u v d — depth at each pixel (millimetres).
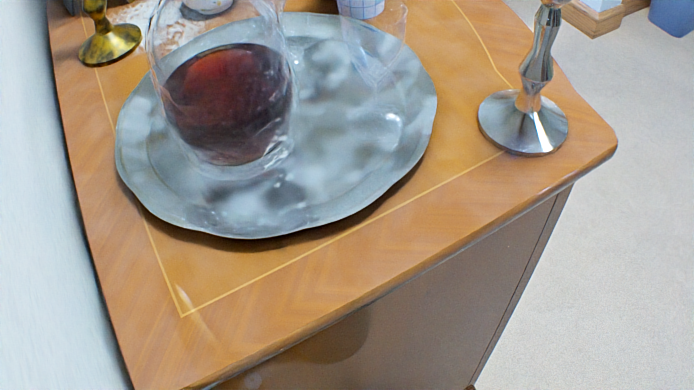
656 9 1959
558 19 353
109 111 493
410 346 564
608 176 1482
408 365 618
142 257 379
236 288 360
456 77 494
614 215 1390
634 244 1322
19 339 241
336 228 389
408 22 560
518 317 1217
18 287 274
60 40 595
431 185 410
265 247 381
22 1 645
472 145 436
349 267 366
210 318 345
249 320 343
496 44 528
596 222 1379
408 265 365
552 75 394
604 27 1926
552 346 1160
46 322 294
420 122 440
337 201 399
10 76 449
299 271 366
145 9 619
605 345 1146
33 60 596
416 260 367
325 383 504
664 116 1641
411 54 499
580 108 460
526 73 394
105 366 371
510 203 395
